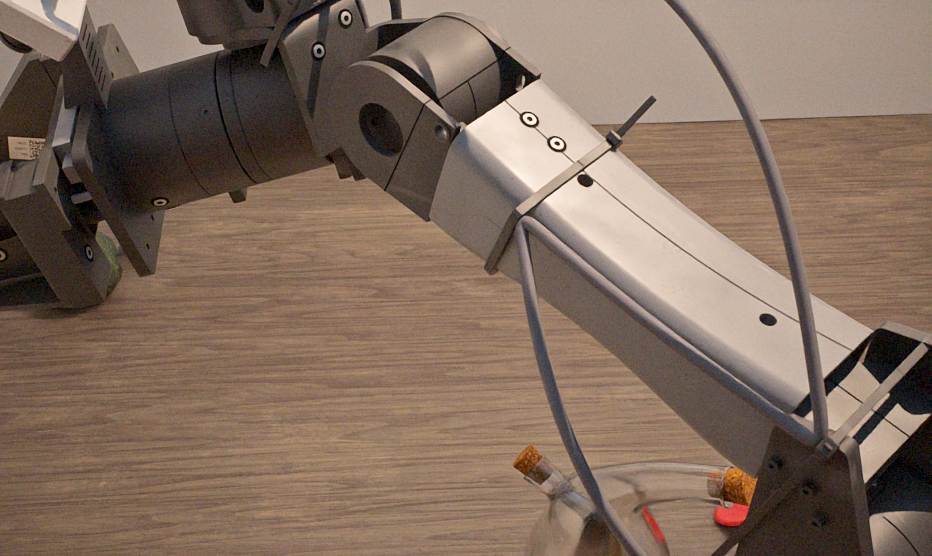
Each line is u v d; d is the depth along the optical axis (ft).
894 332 2.291
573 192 2.352
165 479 4.285
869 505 2.323
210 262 4.927
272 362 4.612
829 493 2.160
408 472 4.312
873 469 2.201
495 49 2.478
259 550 4.114
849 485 2.132
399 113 2.408
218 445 4.376
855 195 5.204
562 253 2.263
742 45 5.336
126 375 4.568
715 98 5.442
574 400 4.515
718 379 2.154
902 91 5.475
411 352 4.649
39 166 2.568
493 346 4.671
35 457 4.339
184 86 2.645
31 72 2.813
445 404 4.498
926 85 5.468
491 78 2.463
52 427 4.419
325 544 4.130
